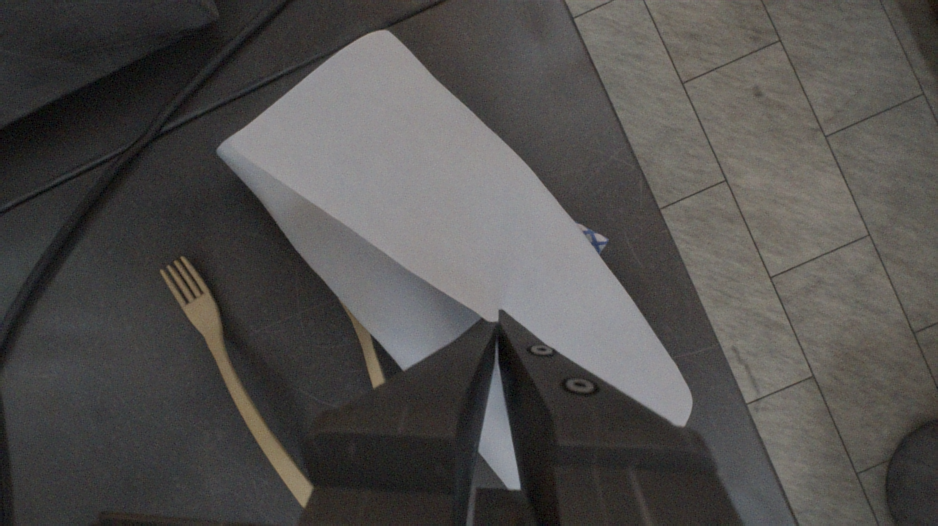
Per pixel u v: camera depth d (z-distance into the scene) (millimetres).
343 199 126
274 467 198
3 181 216
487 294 134
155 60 212
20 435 215
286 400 208
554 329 159
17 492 215
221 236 210
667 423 70
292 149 127
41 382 215
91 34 174
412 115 145
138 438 212
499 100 204
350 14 208
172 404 211
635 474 67
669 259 200
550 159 203
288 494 208
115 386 213
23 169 216
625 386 165
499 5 204
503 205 151
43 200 215
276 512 208
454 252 133
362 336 198
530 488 93
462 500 92
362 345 196
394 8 206
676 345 199
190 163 211
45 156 215
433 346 173
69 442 214
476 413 101
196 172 211
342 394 207
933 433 1006
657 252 200
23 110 197
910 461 1003
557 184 202
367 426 69
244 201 210
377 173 132
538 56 203
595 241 183
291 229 179
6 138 216
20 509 215
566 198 202
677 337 199
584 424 70
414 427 69
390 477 74
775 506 197
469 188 144
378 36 159
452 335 174
